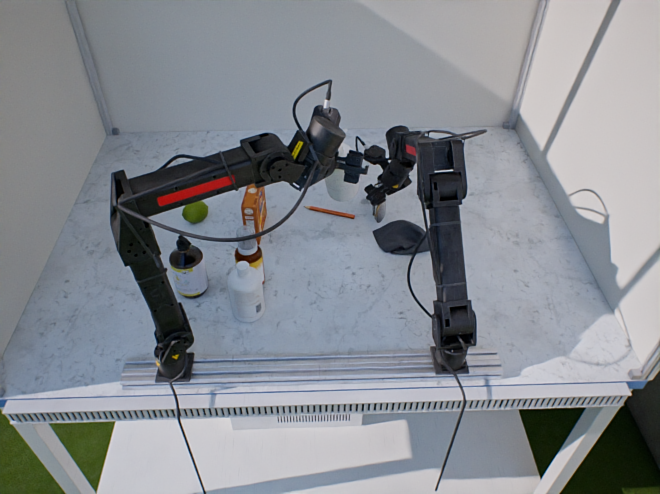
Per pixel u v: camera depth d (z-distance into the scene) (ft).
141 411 3.661
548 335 4.056
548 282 4.444
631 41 3.899
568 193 4.903
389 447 5.805
